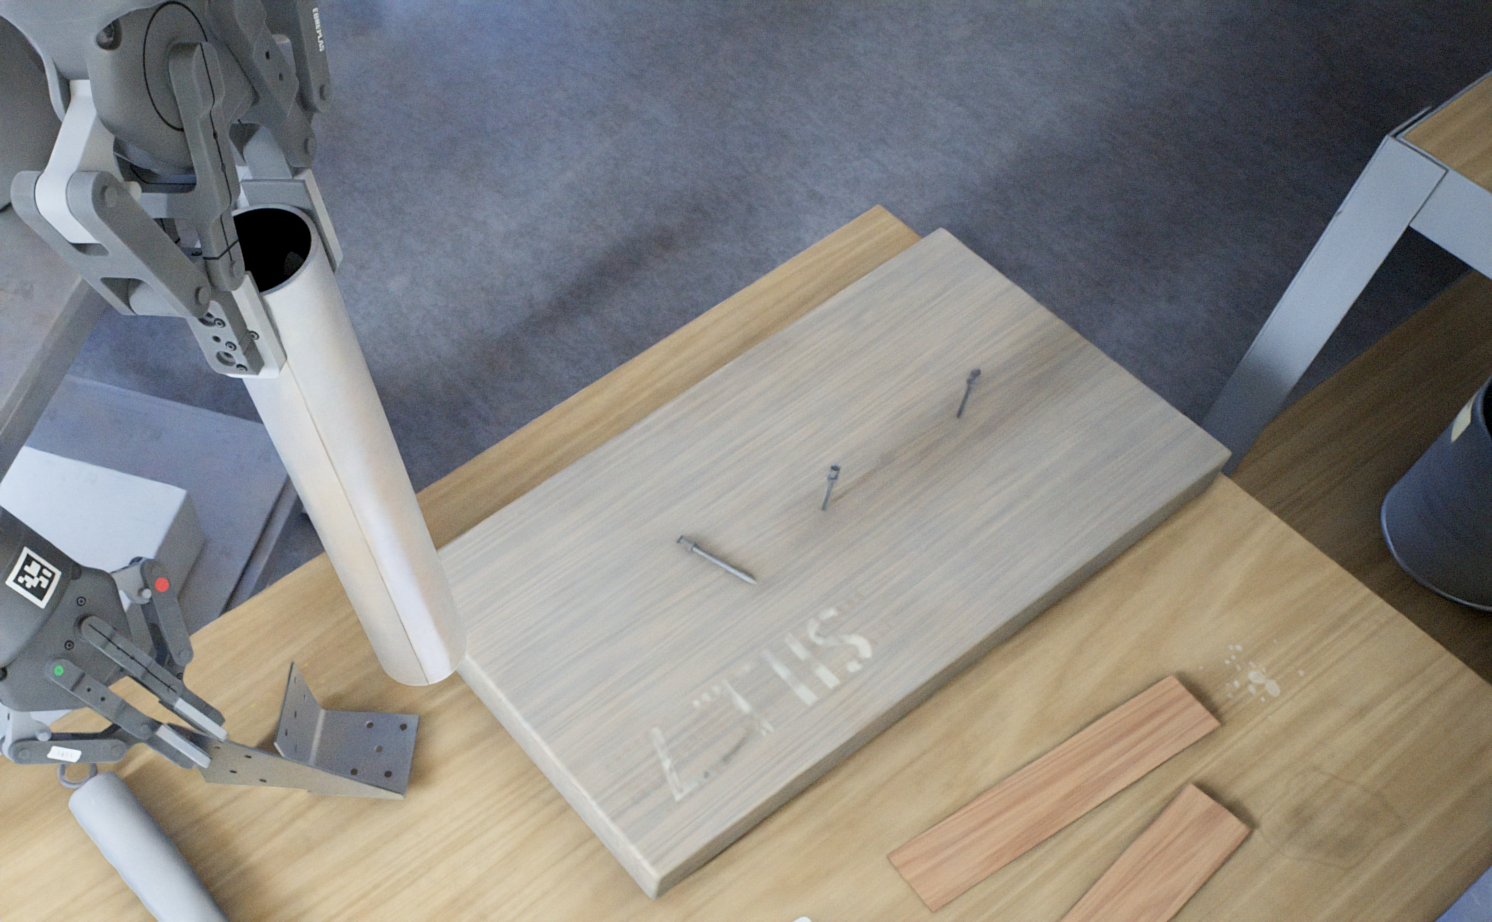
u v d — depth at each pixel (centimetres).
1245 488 116.9
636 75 224.4
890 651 83.2
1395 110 211.4
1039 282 199.8
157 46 37.8
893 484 88.7
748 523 88.0
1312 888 79.0
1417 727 83.1
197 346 203.3
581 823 83.3
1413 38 218.3
